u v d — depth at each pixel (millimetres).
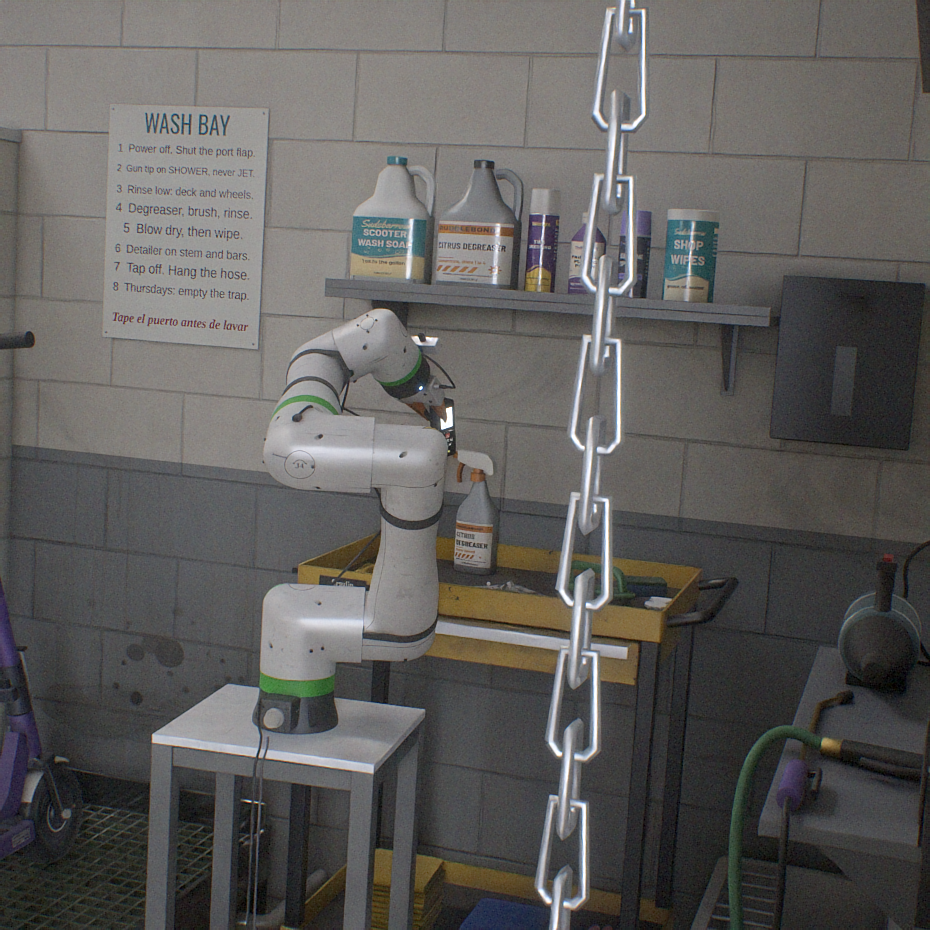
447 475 3360
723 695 3212
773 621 3163
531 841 3382
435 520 2441
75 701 3724
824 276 3063
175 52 3467
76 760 3740
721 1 3073
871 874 1737
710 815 3247
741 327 3125
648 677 2743
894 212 3008
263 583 3529
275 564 3515
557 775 3347
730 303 3127
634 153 3159
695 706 3234
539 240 3086
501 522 3330
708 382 3158
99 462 3636
